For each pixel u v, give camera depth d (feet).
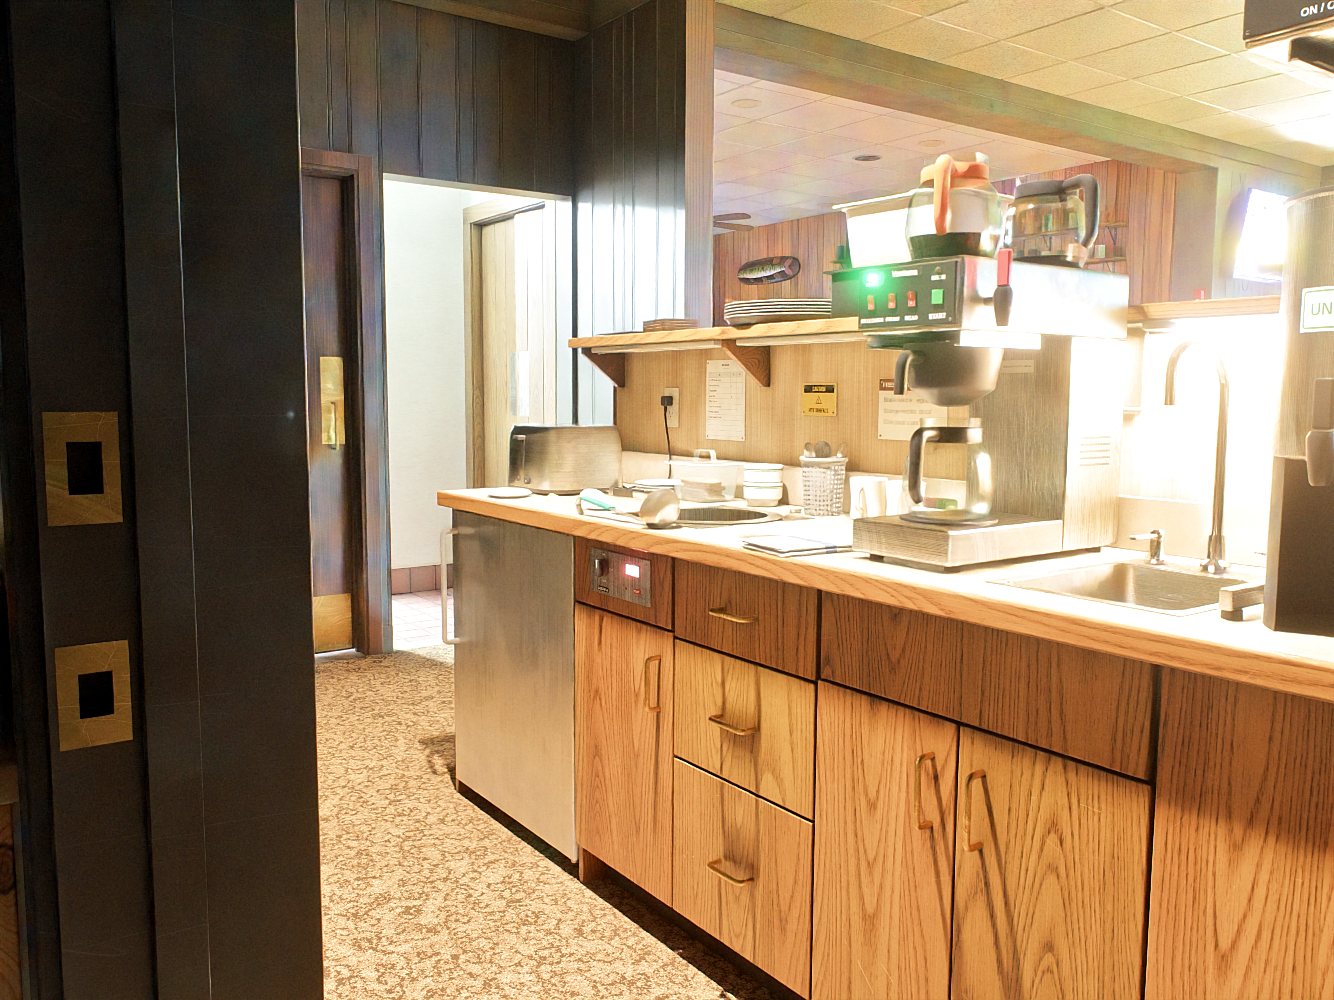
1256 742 4.034
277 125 2.259
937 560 5.555
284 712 2.373
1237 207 26.523
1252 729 4.044
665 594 7.184
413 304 20.064
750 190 32.678
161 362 2.132
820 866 6.067
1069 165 28.935
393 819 9.673
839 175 30.358
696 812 7.027
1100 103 22.684
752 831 6.556
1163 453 6.274
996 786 5.032
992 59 19.731
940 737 5.295
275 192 2.268
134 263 2.089
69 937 2.160
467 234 20.129
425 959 7.296
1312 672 3.772
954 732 5.221
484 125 15.998
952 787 5.250
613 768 7.854
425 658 15.484
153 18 2.072
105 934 2.198
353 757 11.299
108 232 2.093
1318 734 3.852
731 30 17.078
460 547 9.914
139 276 2.096
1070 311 5.916
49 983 2.229
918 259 5.690
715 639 6.757
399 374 20.022
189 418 2.207
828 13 17.374
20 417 2.112
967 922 5.219
